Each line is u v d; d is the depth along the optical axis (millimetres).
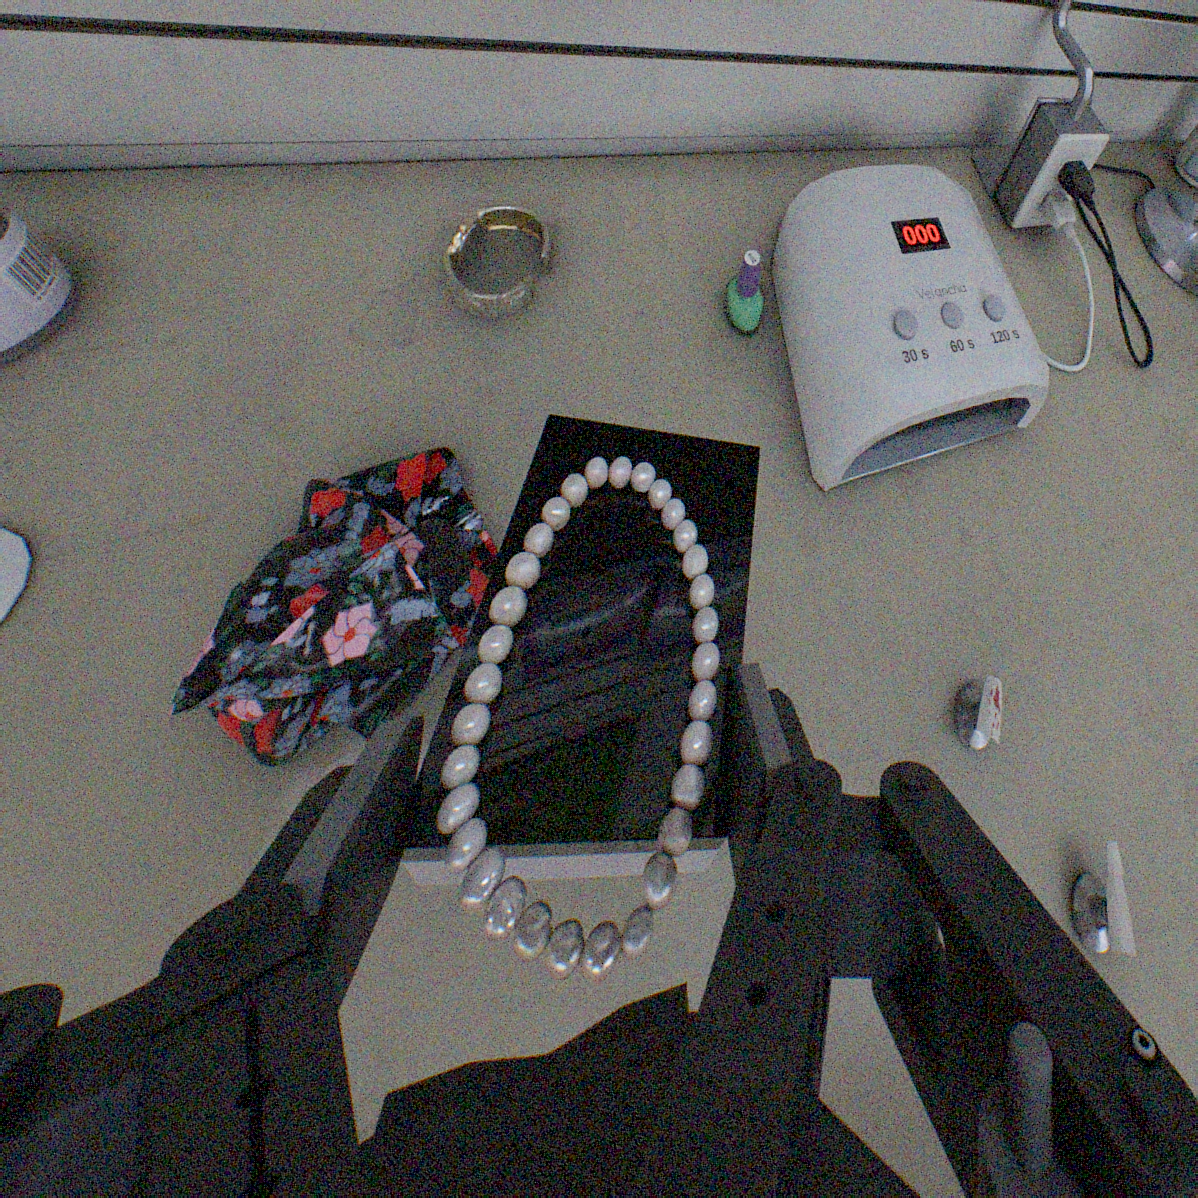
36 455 300
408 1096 59
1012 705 376
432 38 427
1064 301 610
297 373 357
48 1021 60
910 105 636
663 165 544
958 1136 75
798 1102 58
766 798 103
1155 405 566
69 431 309
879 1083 269
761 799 103
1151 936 331
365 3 385
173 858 244
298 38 389
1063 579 436
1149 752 386
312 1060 54
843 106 601
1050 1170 62
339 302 387
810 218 462
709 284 486
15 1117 57
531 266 445
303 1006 58
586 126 506
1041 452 494
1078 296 621
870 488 429
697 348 449
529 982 254
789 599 371
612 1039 65
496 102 462
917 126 662
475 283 424
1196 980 326
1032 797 351
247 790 260
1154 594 452
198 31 373
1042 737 371
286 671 244
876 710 352
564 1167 54
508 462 365
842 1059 270
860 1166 56
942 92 641
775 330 480
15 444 300
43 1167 57
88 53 349
